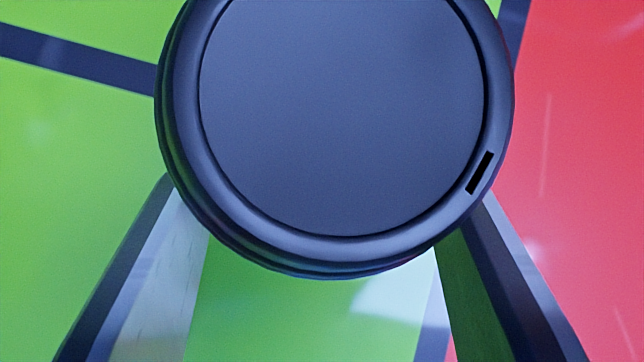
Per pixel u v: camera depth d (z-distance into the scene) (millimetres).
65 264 175
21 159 173
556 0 196
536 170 195
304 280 184
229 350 181
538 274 78
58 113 175
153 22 179
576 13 197
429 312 189
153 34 179
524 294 74
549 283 195
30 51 174
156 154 178
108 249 176
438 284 190
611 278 198
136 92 178
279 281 183
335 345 185
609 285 198
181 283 98
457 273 95
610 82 199
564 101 196
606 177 198
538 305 72
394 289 188
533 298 73
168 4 179
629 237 199
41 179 174
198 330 179
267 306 182
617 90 199
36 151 174
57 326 174
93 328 69
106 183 176
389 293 188
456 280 95
